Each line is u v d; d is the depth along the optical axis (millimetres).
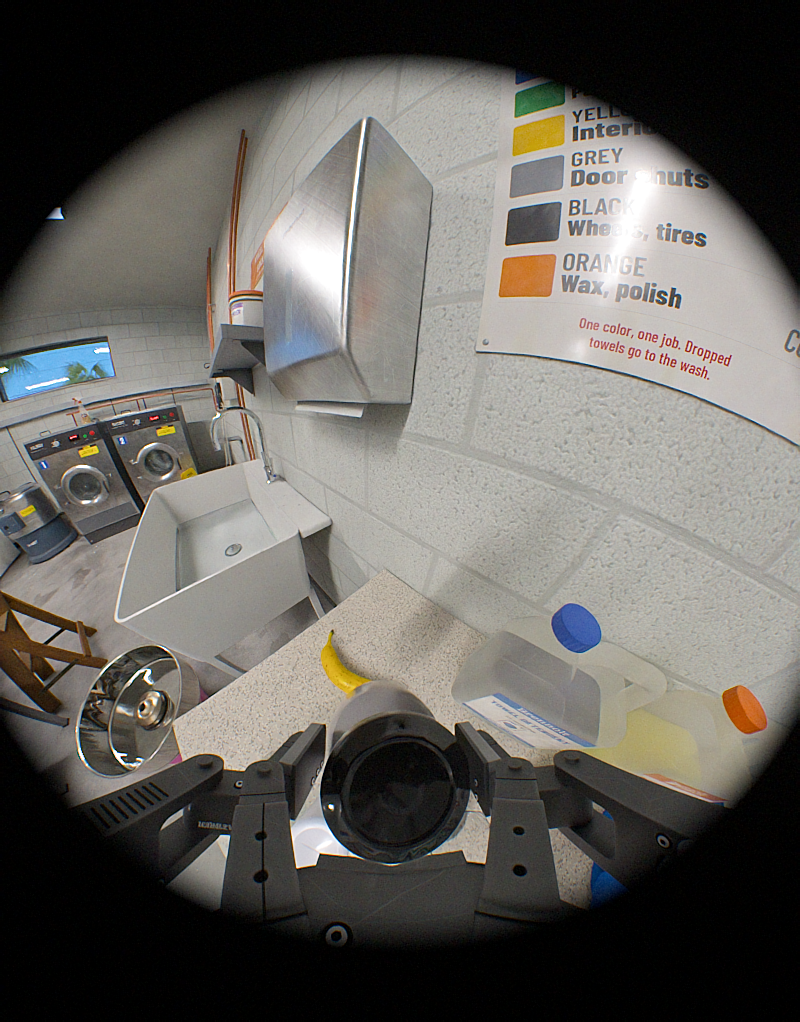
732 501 63
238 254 469
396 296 161
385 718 54
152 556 428
